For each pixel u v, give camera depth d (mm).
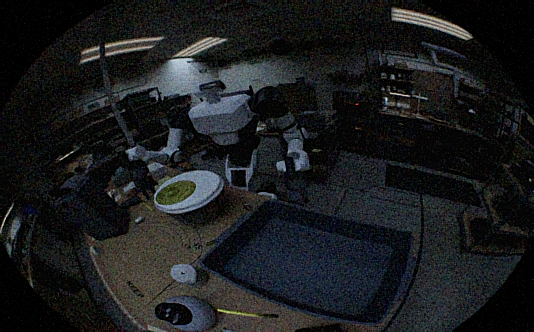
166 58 1976
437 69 965
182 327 144
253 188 980
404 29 588
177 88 2583
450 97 1171
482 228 534
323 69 2115
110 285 247
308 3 520
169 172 919
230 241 372
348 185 1776
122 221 501
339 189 1740
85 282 593
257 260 377
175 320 143
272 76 2668
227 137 724
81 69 707
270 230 469
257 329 182
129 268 333
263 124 2064
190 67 2512
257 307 247
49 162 979
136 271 327
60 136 1137
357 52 1552
